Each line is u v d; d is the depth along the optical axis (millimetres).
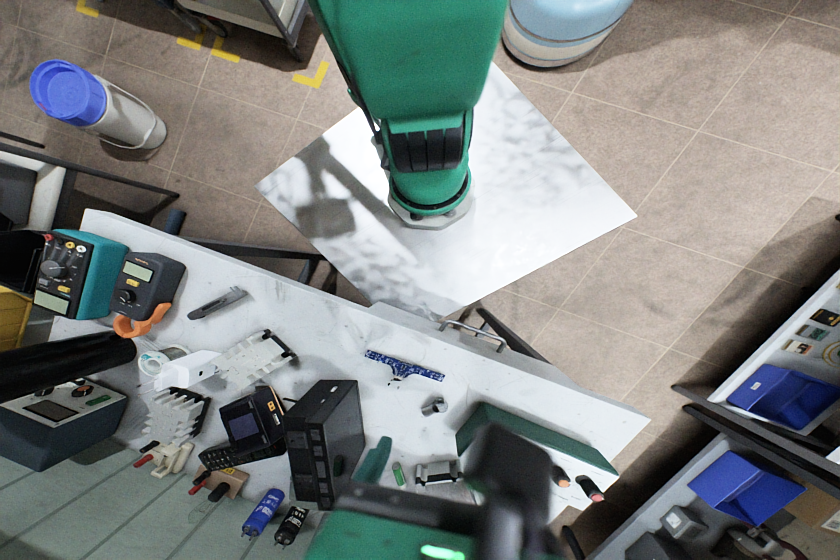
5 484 310
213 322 336
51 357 281
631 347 1038
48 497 312
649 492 1132
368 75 133
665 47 862
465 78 137
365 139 429
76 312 316
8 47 1149
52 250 300
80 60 1118
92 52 1106
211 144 1110
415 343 306
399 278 462
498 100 395
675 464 1097
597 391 1085
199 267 325
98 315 337
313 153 443
